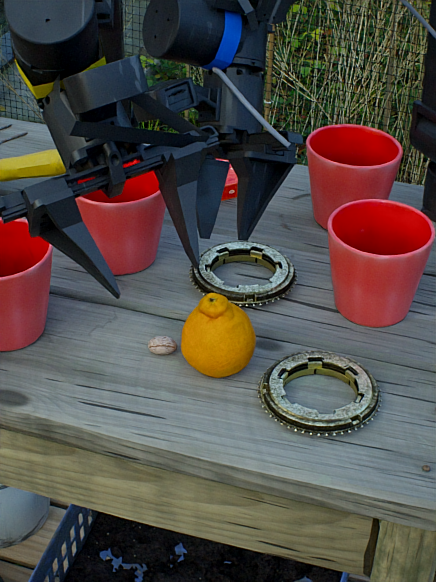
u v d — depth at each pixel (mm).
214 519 973
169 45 910
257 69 972
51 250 990
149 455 933
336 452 915
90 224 1085
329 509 920
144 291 1107
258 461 905
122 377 994
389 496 876
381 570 940
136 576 1525
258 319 1072
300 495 904
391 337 1051
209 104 944
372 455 914
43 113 762
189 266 1146
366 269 1008
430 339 1049
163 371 1003
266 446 920
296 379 995
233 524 969
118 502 1001
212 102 945
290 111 3131
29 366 1004
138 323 1061
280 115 3140
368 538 929
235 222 1222
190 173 751
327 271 1145
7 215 732
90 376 994
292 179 1306
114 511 1010
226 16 930
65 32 691
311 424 922
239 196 946
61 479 1009
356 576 1537
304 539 952
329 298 1103
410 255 999
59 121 747
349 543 939
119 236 1088
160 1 925
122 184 752
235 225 1217
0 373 996
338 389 984
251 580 1518
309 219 1230
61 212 719
